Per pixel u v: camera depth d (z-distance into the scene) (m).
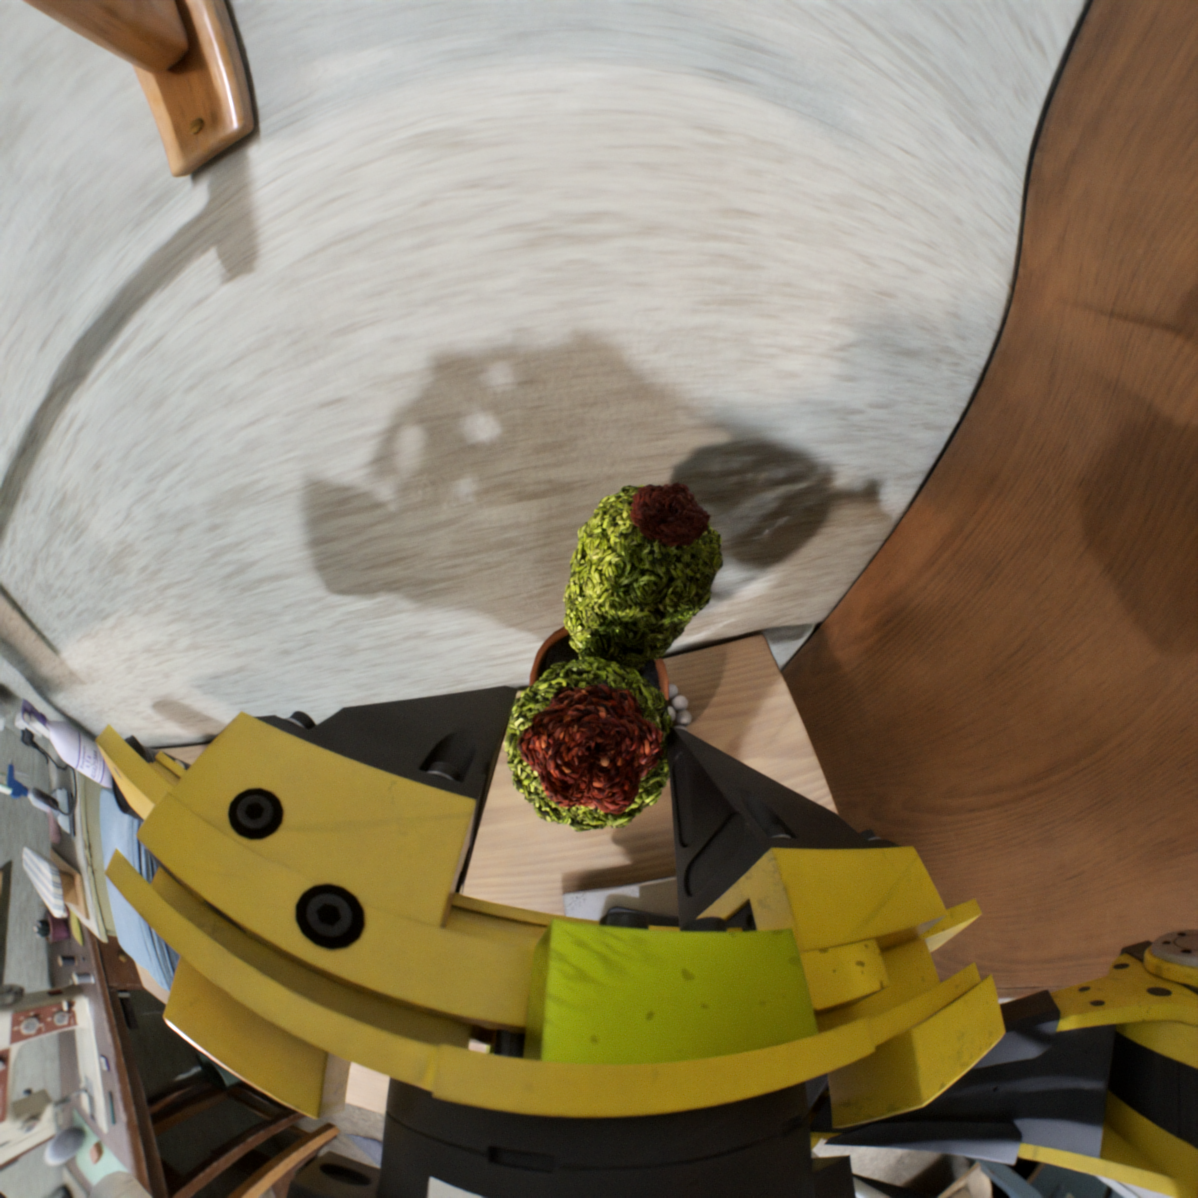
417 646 0.293
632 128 0.065
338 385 0.124
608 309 0.129
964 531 0.228
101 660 0.174
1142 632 0.072
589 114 0.058
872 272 0.117
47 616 0.094
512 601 0.275
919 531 0.275
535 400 0.157
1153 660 0.059
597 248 0.107
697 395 0.171
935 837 0.278
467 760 0.071
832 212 0.093
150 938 0.125
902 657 0.323
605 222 0.099
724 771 0.096
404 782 0.052
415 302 0.108
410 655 0.301
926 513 0.263
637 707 0.118
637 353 0.148
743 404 0.179
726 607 0.359
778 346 0.153
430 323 0.117
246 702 0.299
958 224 0.075
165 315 0.056
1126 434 0.056
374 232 0.080
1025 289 0.084
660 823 0.320
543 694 0.127
